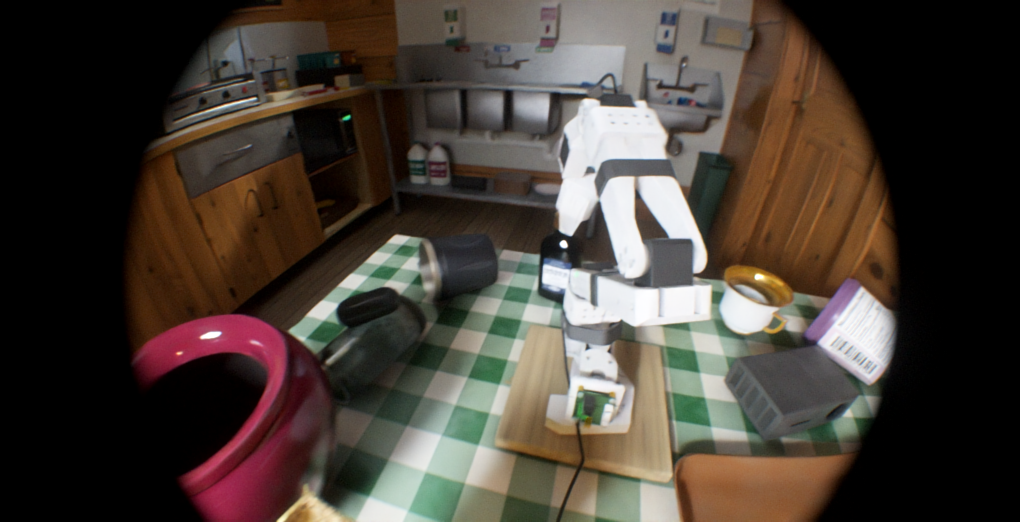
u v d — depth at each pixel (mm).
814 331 400
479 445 335
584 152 286
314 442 213
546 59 2071
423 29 2160
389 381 398
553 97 1870
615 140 237
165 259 1107
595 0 1843
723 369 415
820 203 1221
